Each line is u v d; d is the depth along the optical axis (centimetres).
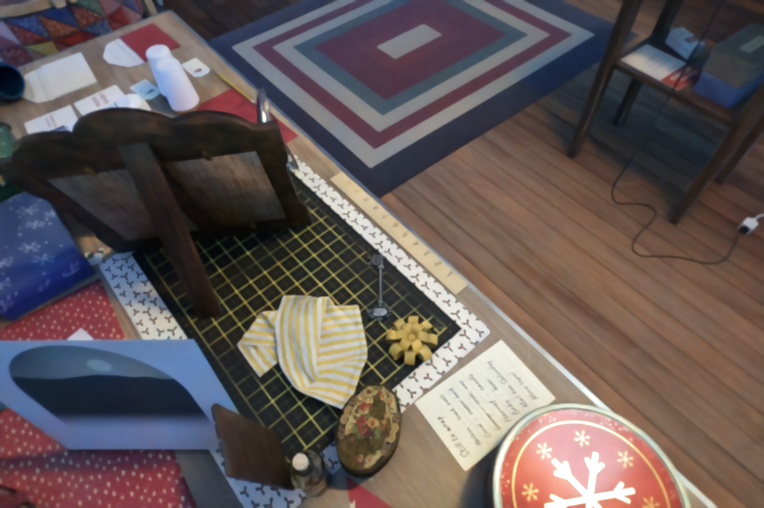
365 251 73.9
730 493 117.1
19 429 60.5
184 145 52.9
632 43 230.8
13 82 103.1
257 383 62.2
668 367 136.4
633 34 234.4
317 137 201.0
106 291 72.3
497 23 246.2
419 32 244.8
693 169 180.7
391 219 77.4
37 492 56.1
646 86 211.1
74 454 58.4
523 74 219.7
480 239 166.2
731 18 239.3
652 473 47.4
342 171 84.9
